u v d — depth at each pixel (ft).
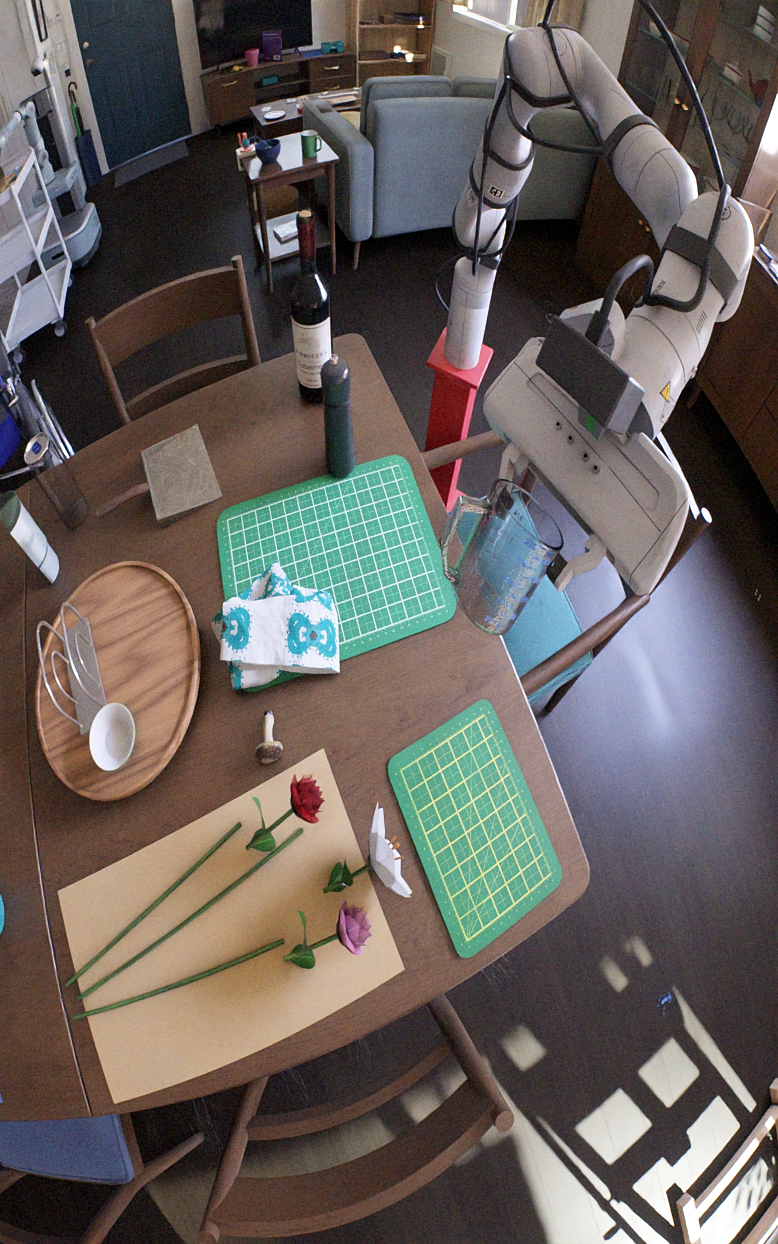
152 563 2.358
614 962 3.647
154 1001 1.592
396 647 2.193
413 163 6.079
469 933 1.723
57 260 7.532
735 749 4.362
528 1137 3.067
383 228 6.853
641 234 6.041
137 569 2.227
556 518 5.484
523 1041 3.439
